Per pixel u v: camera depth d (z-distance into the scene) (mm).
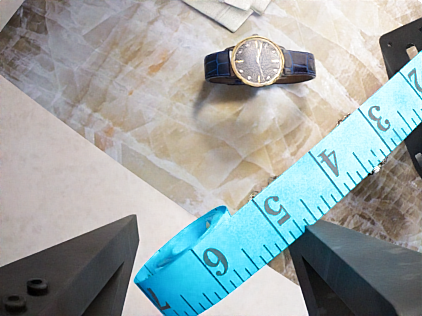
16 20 374
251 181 378
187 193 375
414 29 275
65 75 374
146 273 139
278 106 383
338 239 109
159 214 373
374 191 384
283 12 388
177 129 377
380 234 382
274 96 383
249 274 121
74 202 370
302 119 383
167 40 381
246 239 121
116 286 121
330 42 389
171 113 377
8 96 371
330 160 126
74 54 375
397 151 387
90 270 100
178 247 137
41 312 73
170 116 377
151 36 380
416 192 386
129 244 134
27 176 368
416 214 385
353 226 381
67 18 377
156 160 375
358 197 383
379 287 79
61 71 374
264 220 122
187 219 374
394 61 284
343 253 99
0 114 370
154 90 378
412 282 78
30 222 366
